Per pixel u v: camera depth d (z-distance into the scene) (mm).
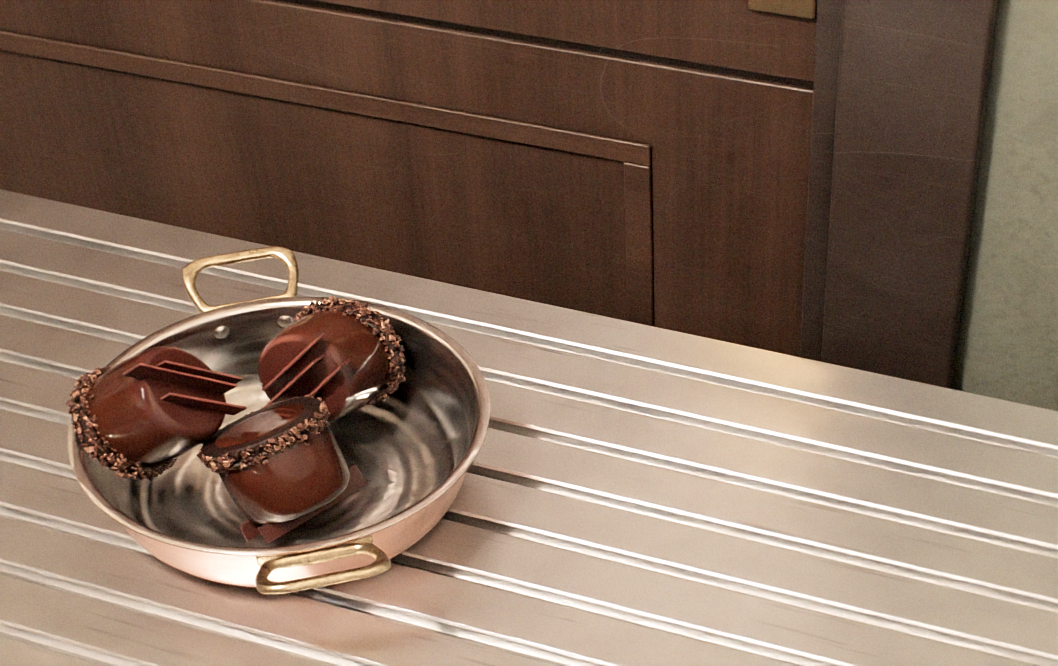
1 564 1265
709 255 1719
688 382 1364
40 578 1259
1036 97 1397
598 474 1300
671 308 1776
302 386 1292
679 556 1242
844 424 1326
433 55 1682
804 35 1539
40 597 1238
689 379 1366
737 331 1766
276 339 1290
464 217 1792
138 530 1189
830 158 1494
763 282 1718
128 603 1241
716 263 1722
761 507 1271
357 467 1294
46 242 1514
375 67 1714
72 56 1828
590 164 1700
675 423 1334
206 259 1363
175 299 1456
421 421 1336
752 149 1629
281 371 1284
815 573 1226
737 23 1554
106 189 1937
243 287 1463
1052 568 1221
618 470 1302
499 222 1781
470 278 1840
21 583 1247
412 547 1257
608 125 1665
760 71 1575
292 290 1356
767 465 1300
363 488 1296
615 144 1671
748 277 1720
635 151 1668
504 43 1647
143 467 1261
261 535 1267
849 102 1436
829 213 1528
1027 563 1225
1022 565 1224
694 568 1234
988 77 1390
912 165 1452
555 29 1620
